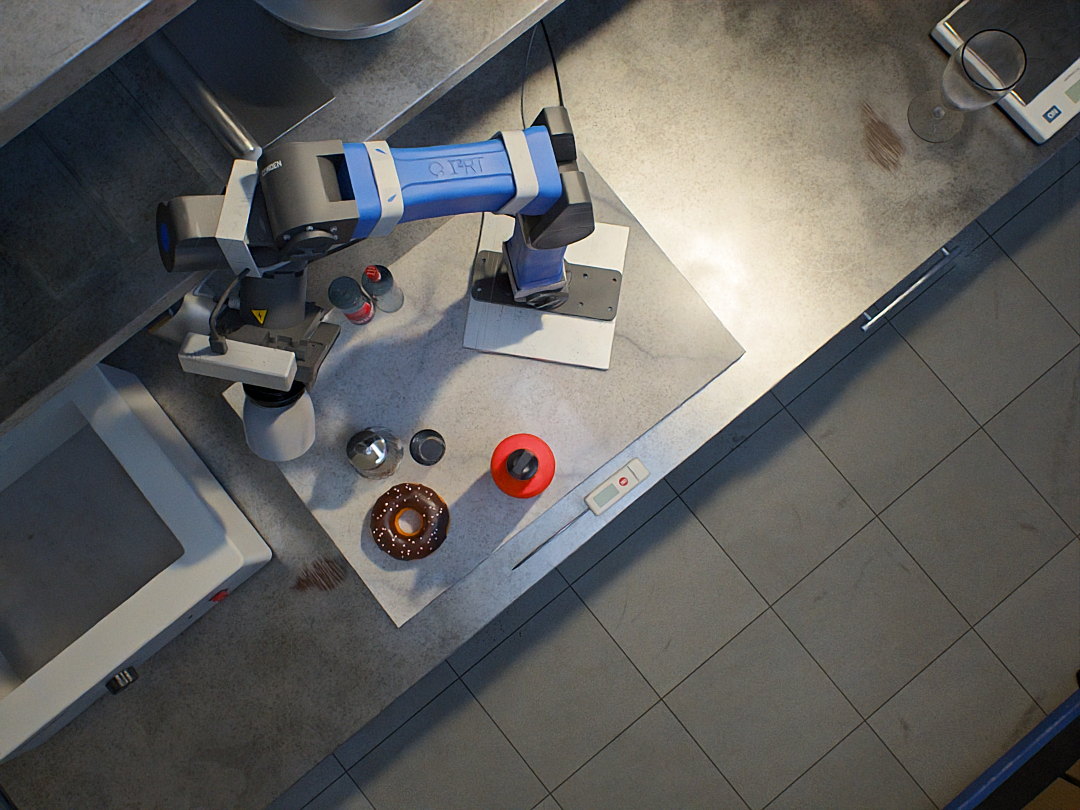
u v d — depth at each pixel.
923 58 1.319
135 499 1.220
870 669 2.098
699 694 2.094
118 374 1.193
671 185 1.299
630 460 1.256
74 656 1.098
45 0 0.507
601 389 1.243
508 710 2.092
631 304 1.256
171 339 1.225
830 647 2.104
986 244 2.209
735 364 1.270
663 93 1.315
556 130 0.784
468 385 1.244
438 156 0.748
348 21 0.838
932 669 2.097
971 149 1.303
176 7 0.525
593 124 1.310
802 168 1.301
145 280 0.817
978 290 2.196
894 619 2.110
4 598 1.206
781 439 2.158
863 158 1.302
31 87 0.502
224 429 1.263
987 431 2.158
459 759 2.080
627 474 1.238
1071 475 2.146
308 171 0.707
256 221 0.739
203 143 0.831
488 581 1.238
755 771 2.074
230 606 1.236
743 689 2.094
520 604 2.118
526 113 1.312
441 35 0.841
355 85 0.836
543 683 2.098
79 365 0.812
